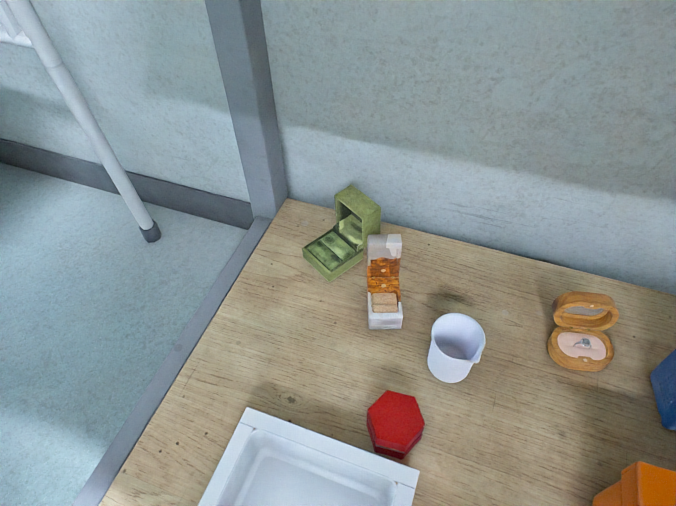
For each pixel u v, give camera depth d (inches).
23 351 31.47
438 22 20.96
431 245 27.32
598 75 20.26
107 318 32.94
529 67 21.02
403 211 30.42
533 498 18.99
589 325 22.92
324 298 25.20
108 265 35.87
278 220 28.82
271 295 25.40
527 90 21.81
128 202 33.73
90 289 34.52
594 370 22.16
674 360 20.23
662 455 19.90
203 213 38.18
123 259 36.21
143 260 36.10
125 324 32.60
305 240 27.77
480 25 20.44
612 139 22.12
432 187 28.09
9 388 29.86
